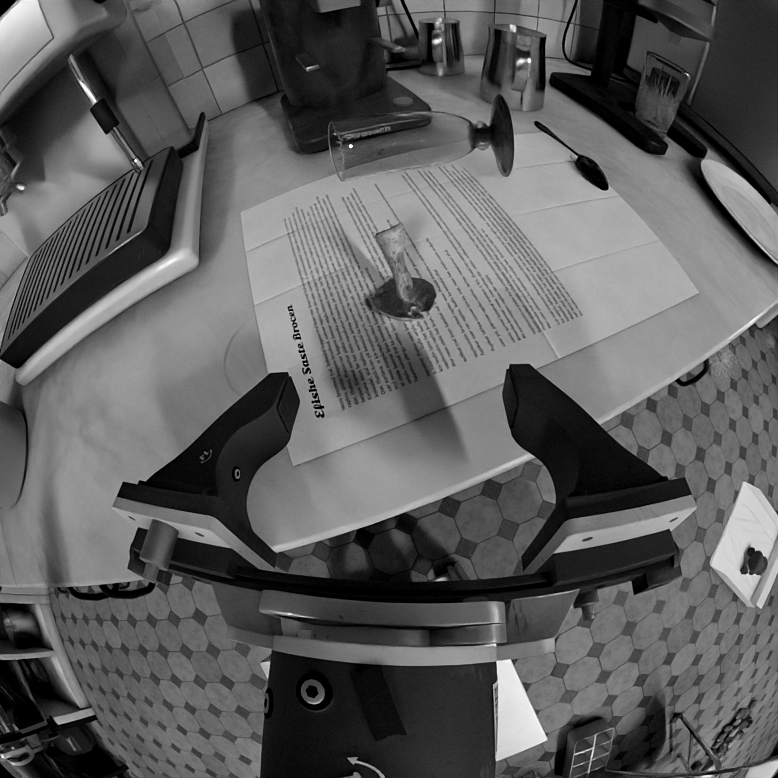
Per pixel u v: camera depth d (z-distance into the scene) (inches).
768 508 30.29
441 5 12.16
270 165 11.87
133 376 8.81
